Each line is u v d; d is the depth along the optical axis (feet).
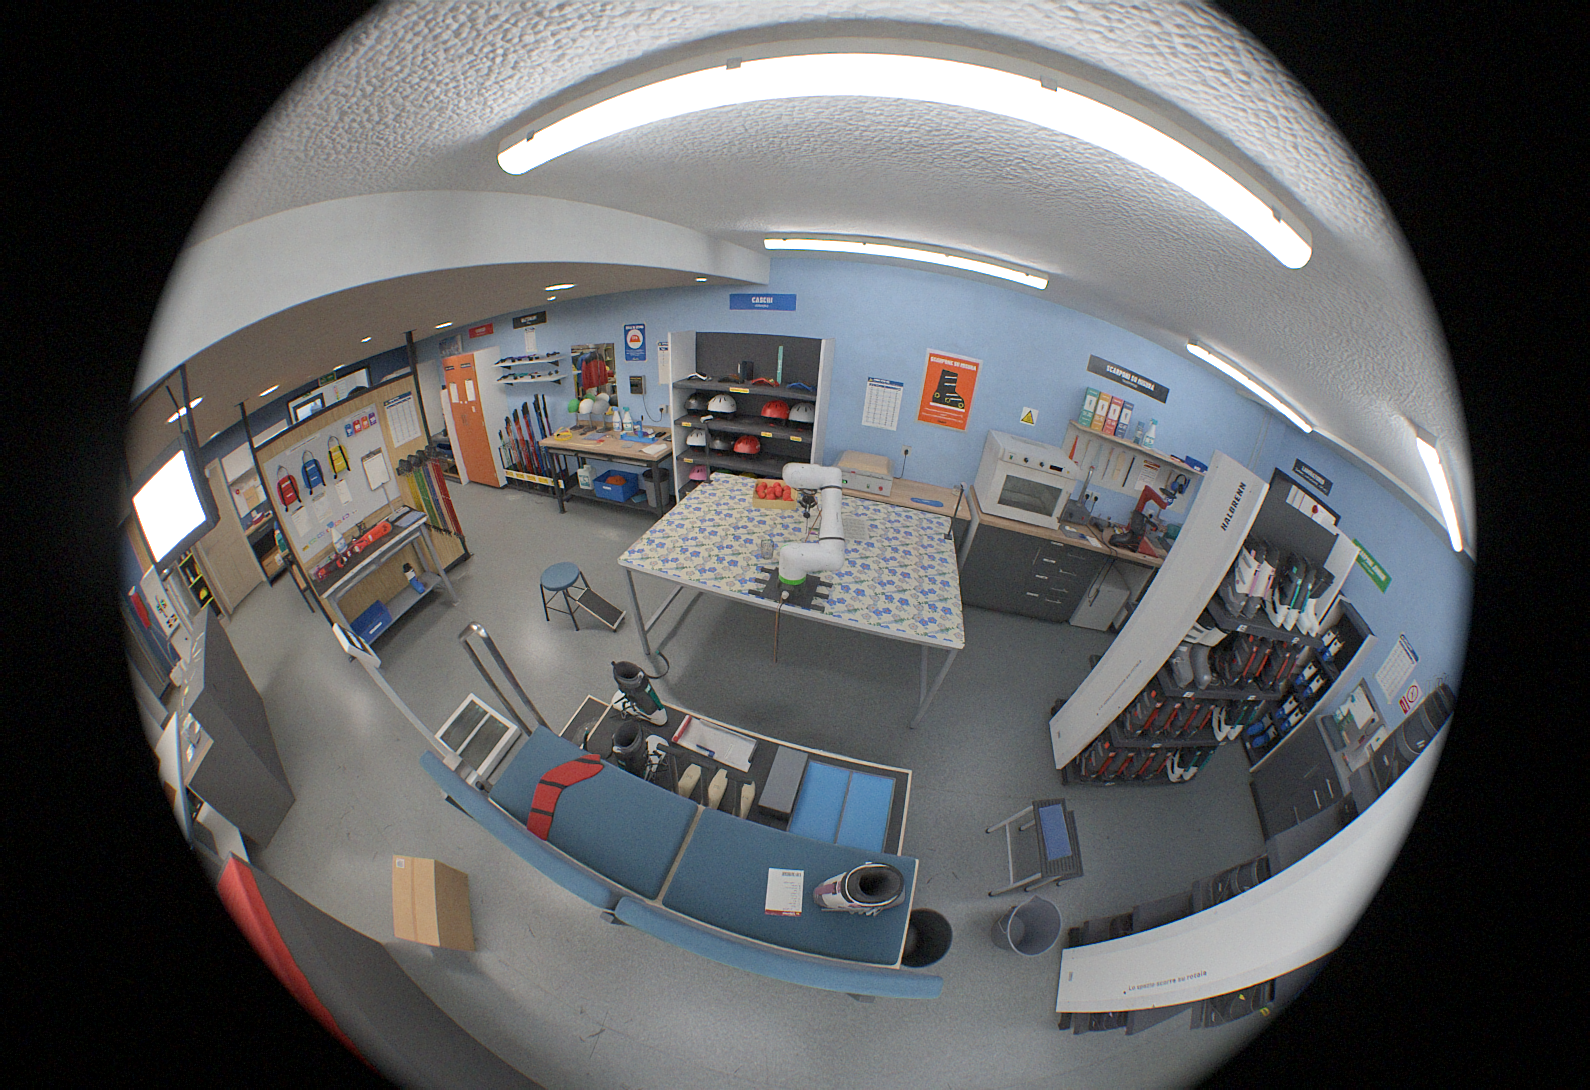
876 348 9.314
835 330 9.339
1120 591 8.738
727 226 5.083
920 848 5.020
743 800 4.497
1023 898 3.920
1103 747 5.056
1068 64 0.452
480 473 14.254
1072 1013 1.654
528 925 2.978
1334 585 2.145
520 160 1.280
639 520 13.090
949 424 9.797
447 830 3.765
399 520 6.754
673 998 2.612
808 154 2.216
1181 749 4.764
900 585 6.753
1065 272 4.175
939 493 10.364
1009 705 7.574
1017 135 1.244
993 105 0.836
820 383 8.886
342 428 4.932
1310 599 2.527
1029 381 8.530
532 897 3.427
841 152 2.120
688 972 3.045
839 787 4.635
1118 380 7.574
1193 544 3.835
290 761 2.510
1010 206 2.491
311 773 2.769
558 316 10.896
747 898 2.531
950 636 5.734
